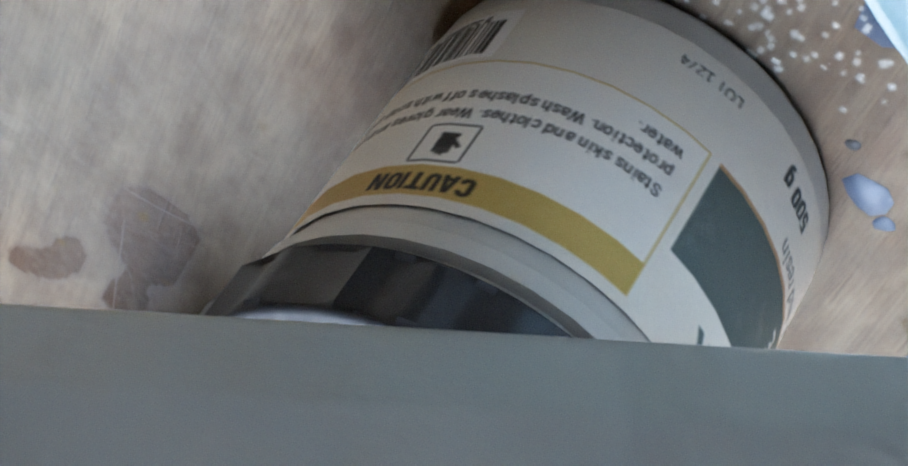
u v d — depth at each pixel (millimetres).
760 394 53
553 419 50
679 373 54
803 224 377
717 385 53
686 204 353
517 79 362
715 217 356
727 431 50
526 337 56
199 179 461
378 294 324
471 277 326
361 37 415
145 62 445
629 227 344
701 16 377
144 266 488
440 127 357
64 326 54
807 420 51
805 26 369
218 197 462
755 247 362
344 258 332
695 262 350
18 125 476
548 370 53
